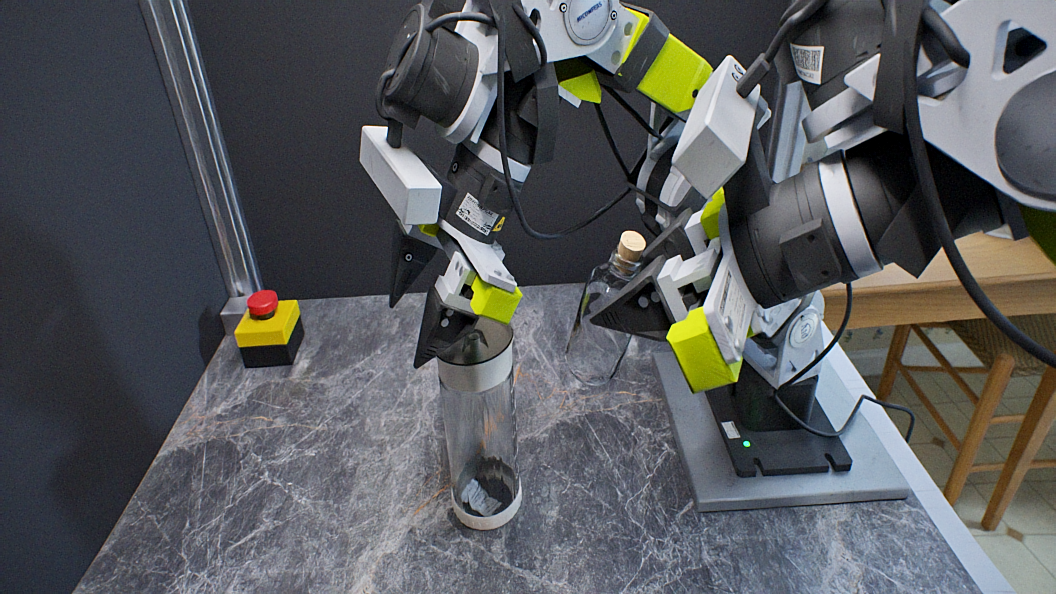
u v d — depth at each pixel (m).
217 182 0.869
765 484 0.666
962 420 2.053
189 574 0.625
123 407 0.695
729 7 0.834
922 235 0.275
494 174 0.446
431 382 0.839
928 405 1.836
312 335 0.933
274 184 0.916
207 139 0.841
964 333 1.664
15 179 0.571
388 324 0.948
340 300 1.005
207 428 0.787
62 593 0.607
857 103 0.278
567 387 0.820
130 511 0.690
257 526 0.668
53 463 0.596
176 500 0.699
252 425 0.788
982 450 1.953
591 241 0.984
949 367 1.740
